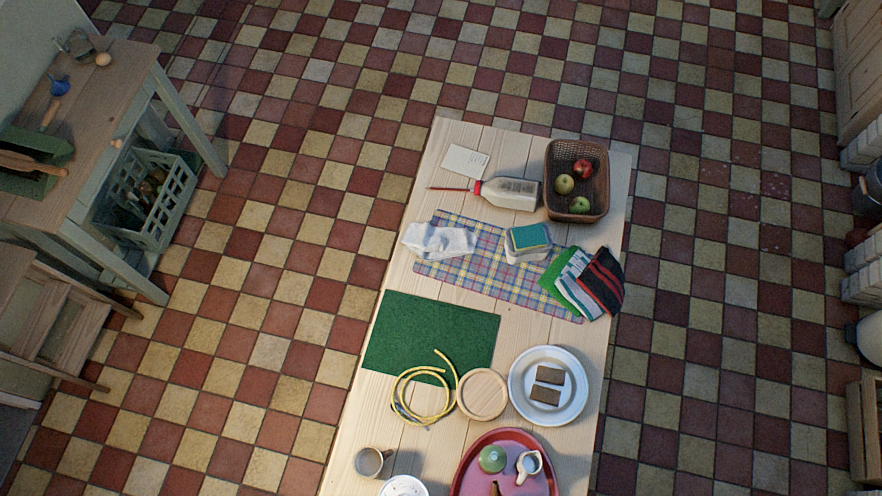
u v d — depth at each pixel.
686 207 2.843
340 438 1.650
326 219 2.814
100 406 2.446
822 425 2.410
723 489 2.310
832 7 3.278
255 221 2.809
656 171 2.924
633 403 2.452
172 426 2.413
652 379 2.494
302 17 3.357
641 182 2.898
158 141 2.761
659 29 3.318
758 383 2.484
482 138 2.070
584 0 3.410
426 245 1.867
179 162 2.559
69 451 2.369
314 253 2.740
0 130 1.974
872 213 2.765
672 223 2.803
